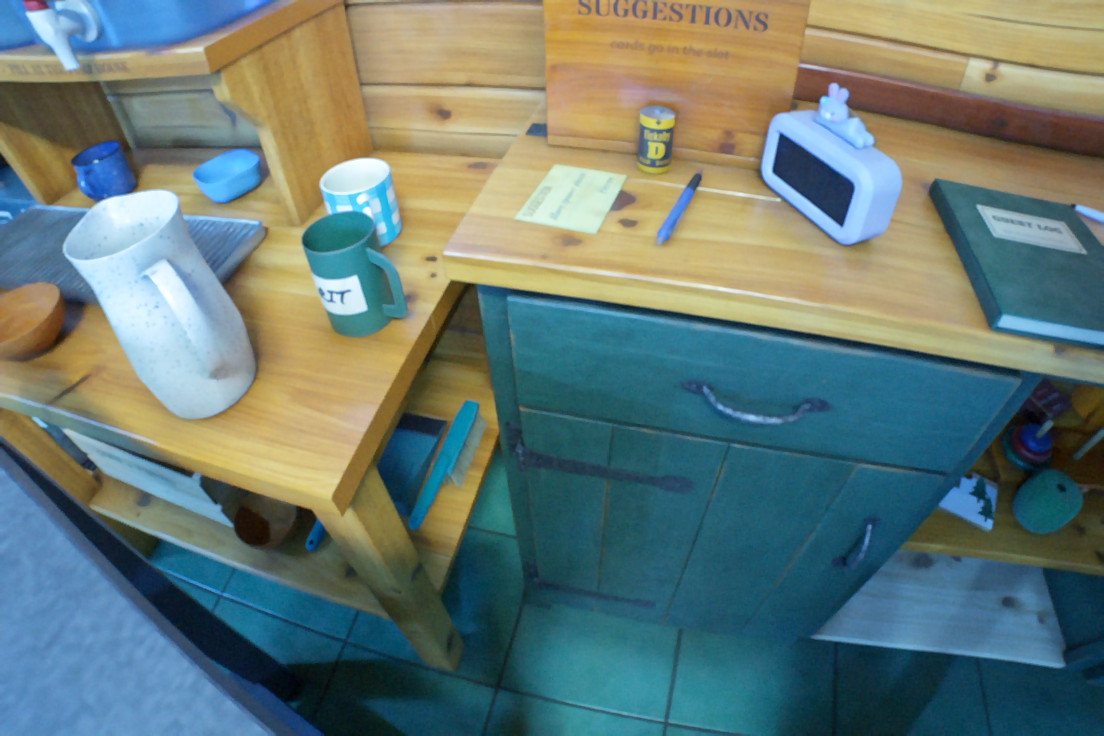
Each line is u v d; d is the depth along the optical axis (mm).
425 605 813
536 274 475
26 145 814
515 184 553
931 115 673
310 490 484
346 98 809
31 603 229
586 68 538
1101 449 751
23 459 451
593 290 473
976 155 626
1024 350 404
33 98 811
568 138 598
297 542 955
